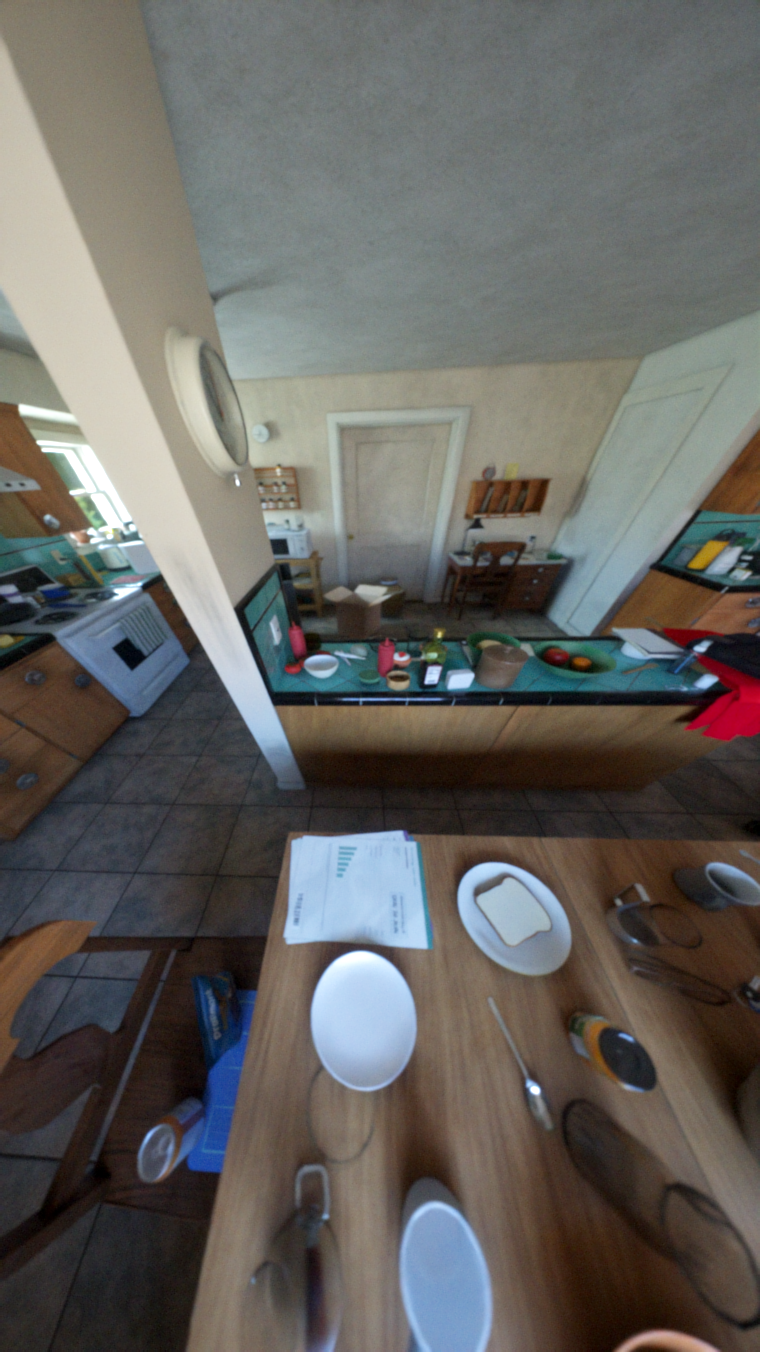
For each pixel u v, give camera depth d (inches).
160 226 18.53
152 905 46.37
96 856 52.70
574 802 57.97
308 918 24.18
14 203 12.65
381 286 46.25
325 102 22.85
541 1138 16.04
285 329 58.87
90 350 15.82
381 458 105.04
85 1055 20.63
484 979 21.06
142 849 53.42
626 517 88.20
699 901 23.65
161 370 18.46
